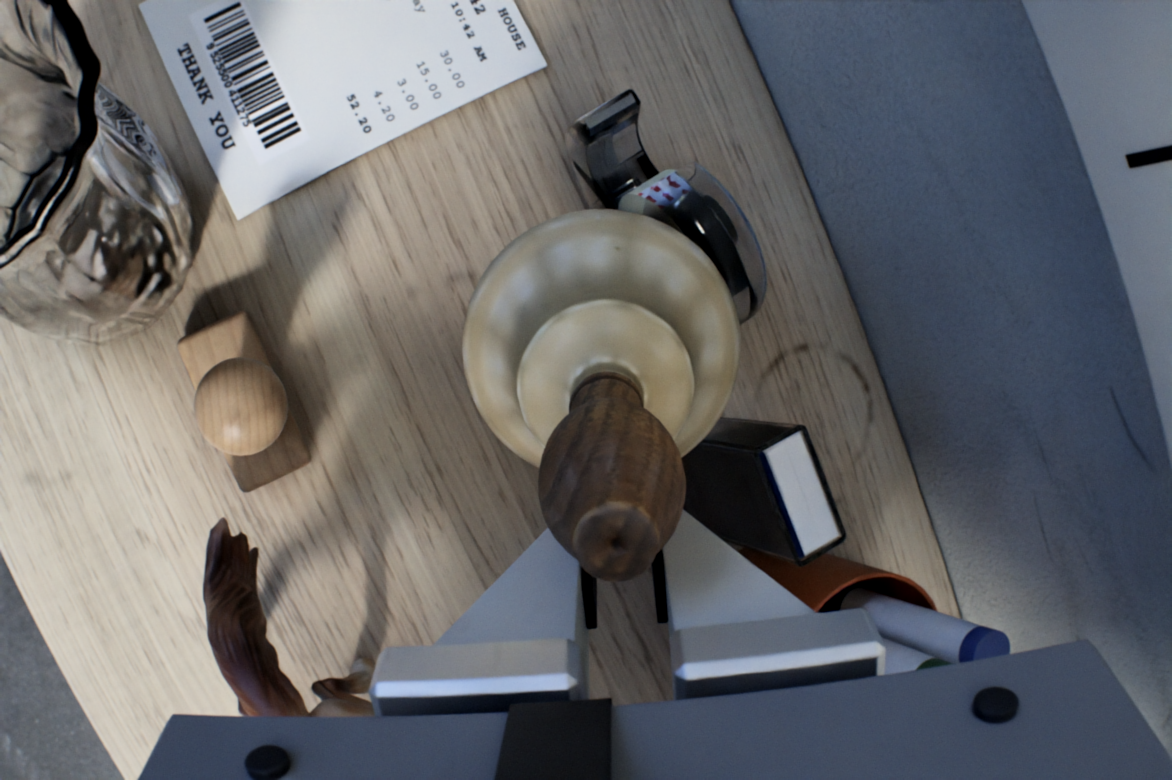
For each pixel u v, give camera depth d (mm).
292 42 370
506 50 400
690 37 432
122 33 348
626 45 421
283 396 308
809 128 434
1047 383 361
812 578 374
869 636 137
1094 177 275
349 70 378
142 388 353
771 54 433
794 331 447
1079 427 354
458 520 396
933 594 474
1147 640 356
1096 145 269
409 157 390
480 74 396
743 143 440
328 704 279
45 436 339
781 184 446
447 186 395
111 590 347
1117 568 361
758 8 426
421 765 118
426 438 392
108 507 348
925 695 122
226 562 321
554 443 174
